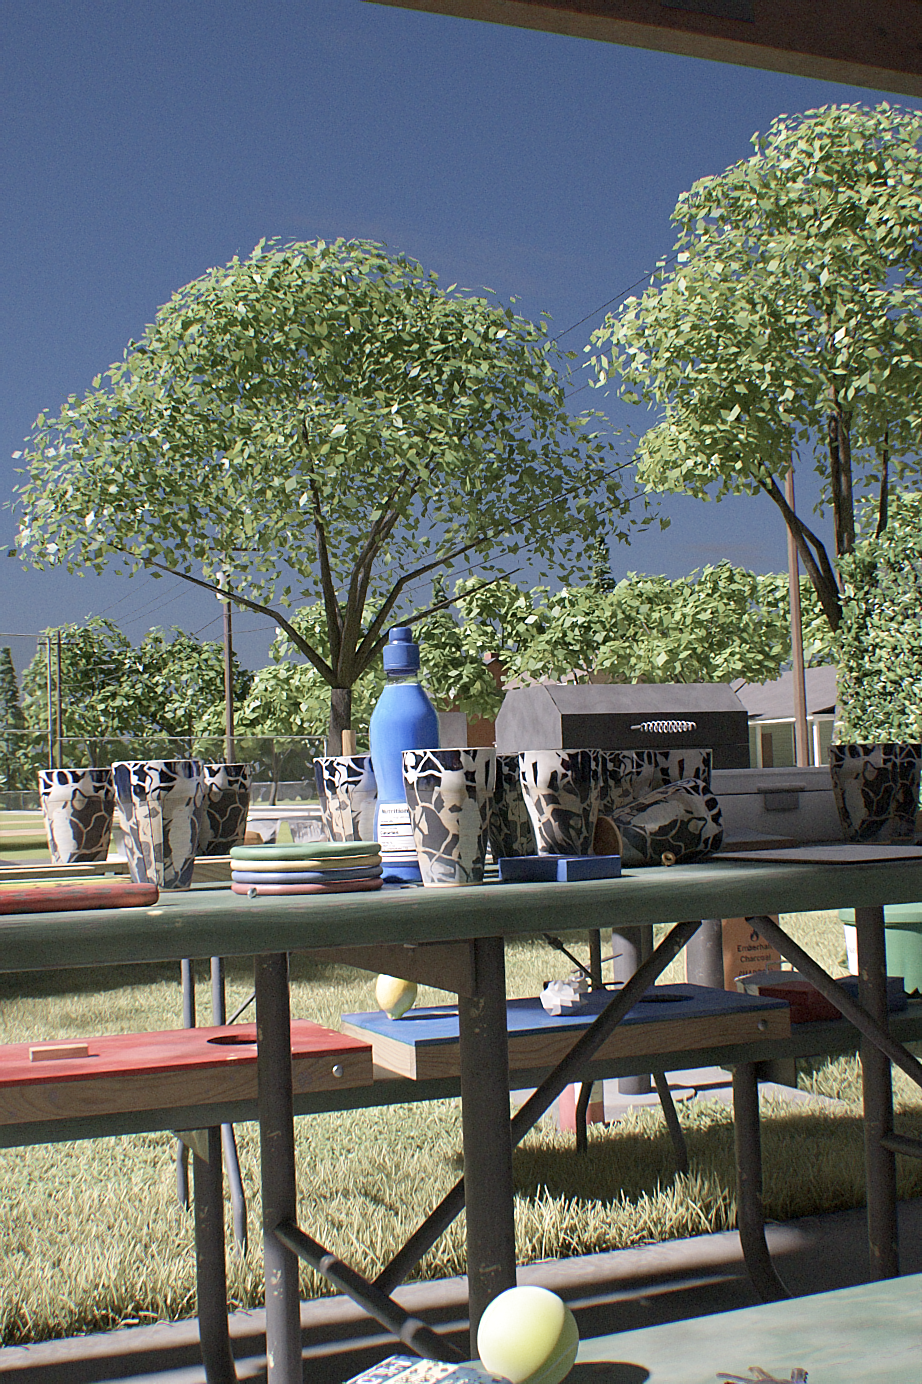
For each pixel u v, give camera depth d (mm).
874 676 6210
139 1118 2088
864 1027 1894
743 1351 1106
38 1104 2006
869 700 6224
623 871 1538
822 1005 2595
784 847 1796
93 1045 2252
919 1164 3263
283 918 1261
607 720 4178
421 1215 3134
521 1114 1715
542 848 1598
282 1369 1894
